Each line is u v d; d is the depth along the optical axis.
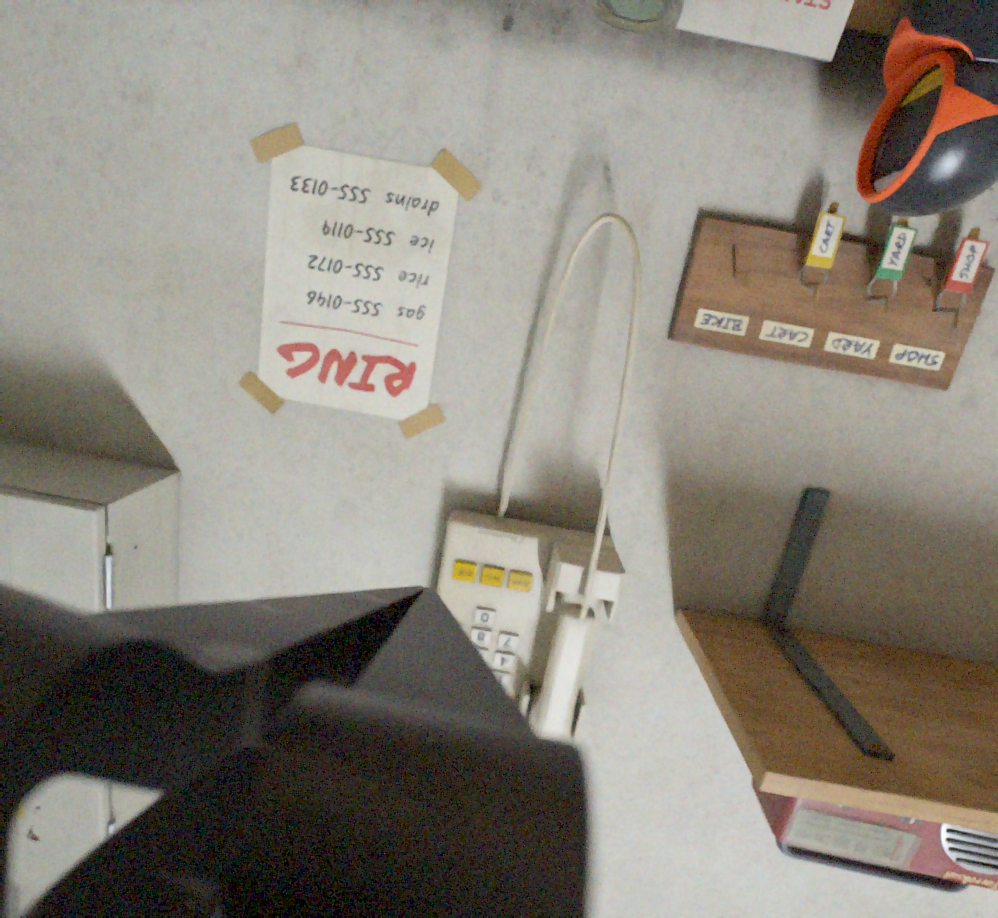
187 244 0.530
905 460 0.551
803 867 0.687
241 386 0.562
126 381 0.568
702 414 0.549
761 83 0.474
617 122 0.486
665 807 0.674
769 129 0.482
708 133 0.485
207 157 0.509
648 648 0.619
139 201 0.522
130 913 0.058
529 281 0.524
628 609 0.608
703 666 0.515
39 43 0.492
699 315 0.513
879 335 0.510
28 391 0.576
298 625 0.069
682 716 0.640
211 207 0.520
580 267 0.519
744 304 0.509
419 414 0.561
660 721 0.643
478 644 0.587
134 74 0.495
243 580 0.621
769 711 0.452
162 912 0.059
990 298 0.509
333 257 0.526
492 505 0.584
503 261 0.521
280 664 0.061
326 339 0.546
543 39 0.473
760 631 0.580
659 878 0.703
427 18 0.473
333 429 0.571
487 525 0.555
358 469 0.581
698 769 0.657
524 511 0.584
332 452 0.577
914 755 0.430
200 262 0.534
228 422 0.574
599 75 0.478
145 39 0.487
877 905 0.697
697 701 0.633
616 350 0.537
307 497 0.591
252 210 0.519
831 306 0.506
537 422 0.559
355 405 0.562
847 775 0.396
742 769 0.654
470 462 0.573
